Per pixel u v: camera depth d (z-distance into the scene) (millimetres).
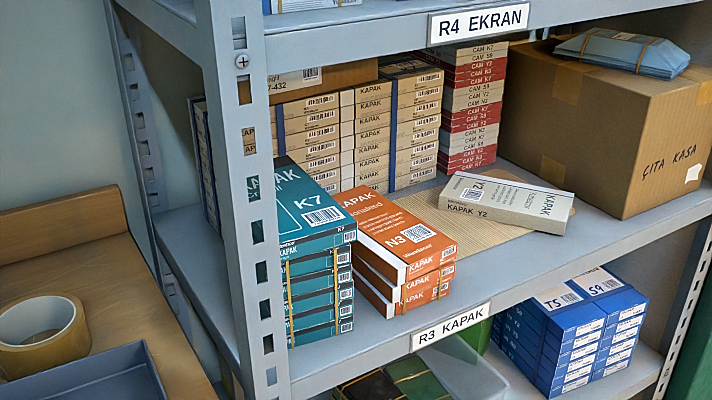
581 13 592
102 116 795
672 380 1159
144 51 788
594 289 1052
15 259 785
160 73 811
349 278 625
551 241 812
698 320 1077
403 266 649
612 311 1001
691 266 1034
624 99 800
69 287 742
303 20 453
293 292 605
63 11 719
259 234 602
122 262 788
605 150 848
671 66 812
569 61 894
